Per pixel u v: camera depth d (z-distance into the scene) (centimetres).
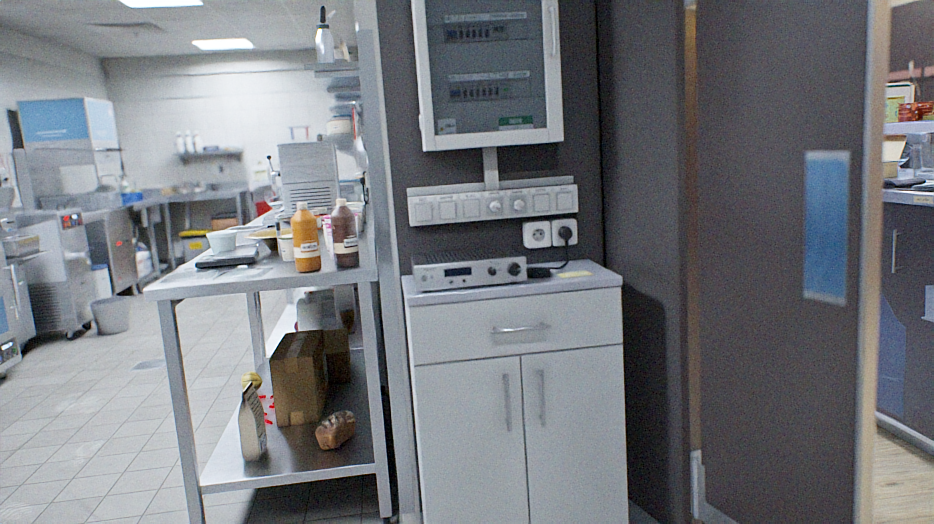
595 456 195.4
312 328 377.7
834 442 143.2
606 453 195.7
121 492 274.1
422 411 186.5
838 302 137.7
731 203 161.8
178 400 216.5
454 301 182.7
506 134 196.2
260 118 846.8
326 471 229.2
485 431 189.9
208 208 855.9
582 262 212.0
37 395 399.6
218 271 230.3
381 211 206.6
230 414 348.5
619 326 190.0
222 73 832.8
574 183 213.2
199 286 209.2
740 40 153.0
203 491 224.8
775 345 154.8
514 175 210.3
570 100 208.9
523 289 184.6
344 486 265.7
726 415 172.8
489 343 185.9
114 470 294.2
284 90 845.2
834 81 132.5
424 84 191.0
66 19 587.0
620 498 198.6
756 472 165.6
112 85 819.1
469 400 187.8
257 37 737.5
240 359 441.7
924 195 239.8
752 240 157.2
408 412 218.1
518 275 186.1
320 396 276.5
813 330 144.5
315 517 244.8
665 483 203.1
